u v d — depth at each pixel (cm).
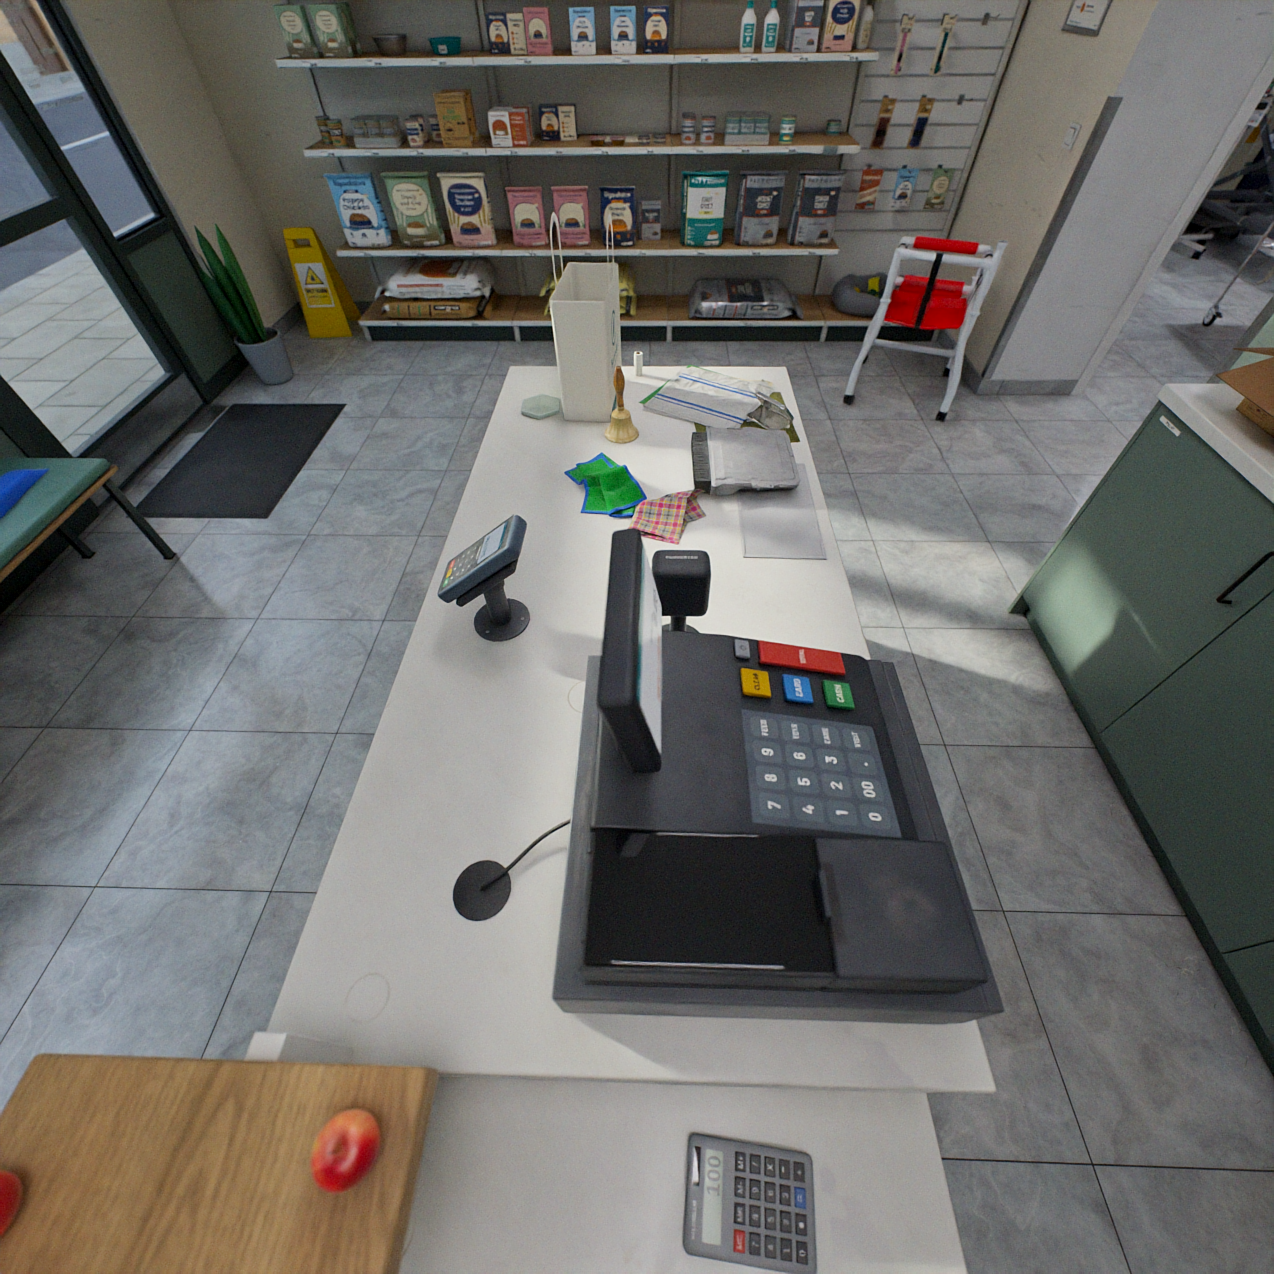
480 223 332.1
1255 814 129.2
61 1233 39.0
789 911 57.7
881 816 61.1
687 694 67.0
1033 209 280.4
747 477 117.2
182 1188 40.4
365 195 324.2
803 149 302.5
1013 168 296.7
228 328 343.1
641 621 50.9
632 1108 70.7
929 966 48.6
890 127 321.6
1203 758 141.6
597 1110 70.6
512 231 337.2
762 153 304.3
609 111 319.7
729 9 288.9
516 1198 65.7
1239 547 133.6
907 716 73.1
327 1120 42.7
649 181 343.4
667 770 60.6
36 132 237.3
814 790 61.5
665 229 360.6
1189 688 145.5
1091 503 179.1
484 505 118.8
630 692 44.2
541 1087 72.1
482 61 283.9
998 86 310.3
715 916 57.4
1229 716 135.3
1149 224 264.1
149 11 284.3
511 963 65.0
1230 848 134.6
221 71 314.3
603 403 135.1
